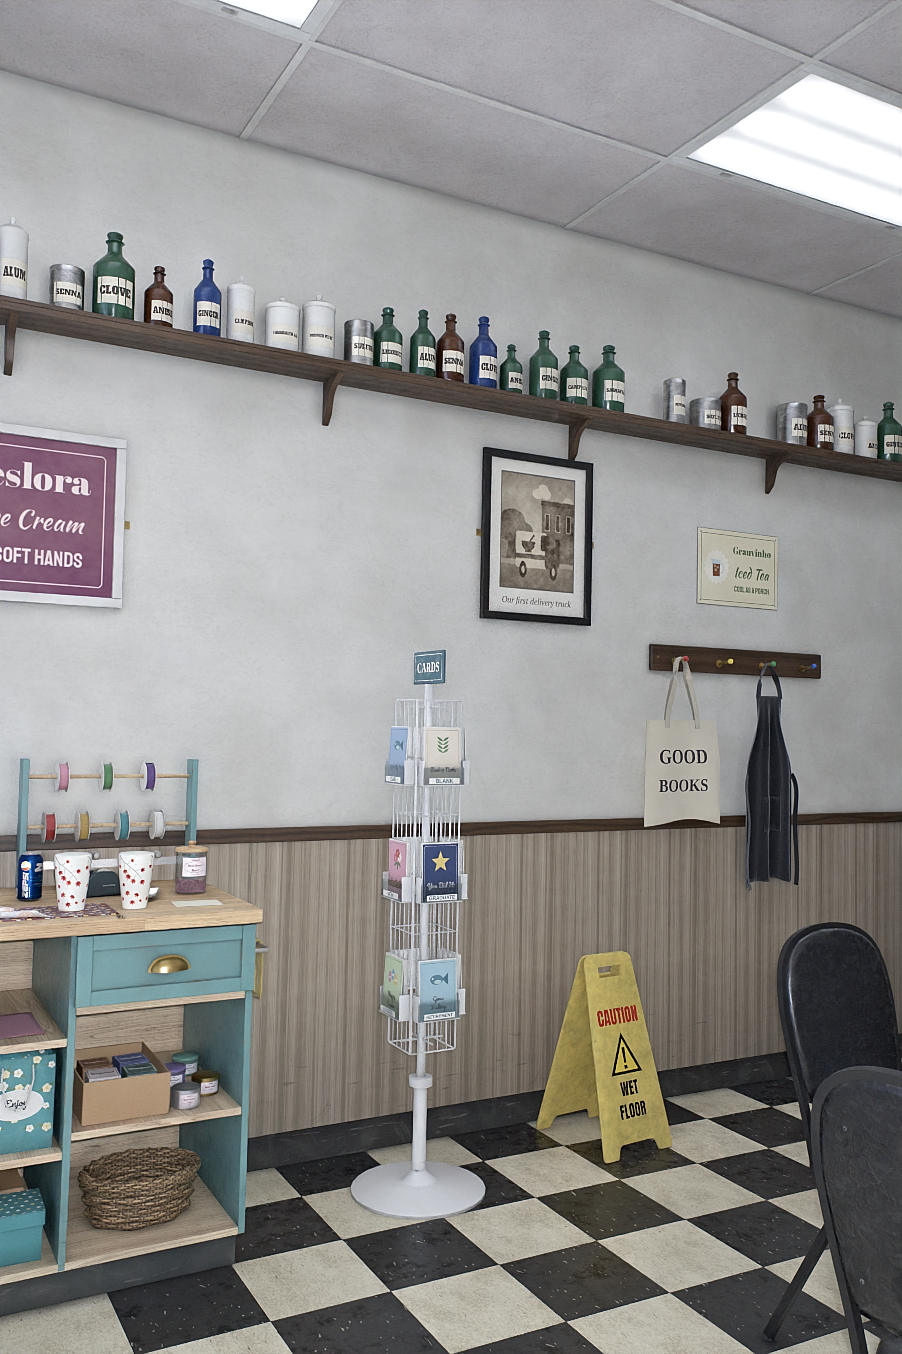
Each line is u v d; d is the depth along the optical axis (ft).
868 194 12.649
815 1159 5.527
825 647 15.451
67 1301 8.826
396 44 10.035
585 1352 8.236
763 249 14.090
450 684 12.649
